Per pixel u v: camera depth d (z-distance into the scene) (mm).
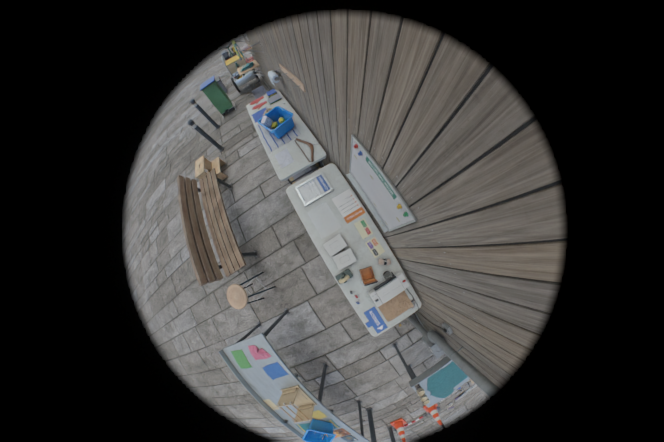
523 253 221
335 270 1253
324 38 333
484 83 131
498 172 215
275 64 1019
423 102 278
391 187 691
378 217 1102
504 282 304
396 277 1183
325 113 868
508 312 307
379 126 503
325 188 1349
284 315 1742
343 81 475
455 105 214
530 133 114
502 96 120
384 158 620
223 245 1574
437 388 1001
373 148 649
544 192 134
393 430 1453
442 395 977
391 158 572
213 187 1700
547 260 159
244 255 1684
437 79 202
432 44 144
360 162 857
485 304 420
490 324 414
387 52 235
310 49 450
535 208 164
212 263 1423
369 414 1465
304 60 570
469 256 429
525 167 154
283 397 919
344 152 1028
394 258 1265
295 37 441
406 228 819
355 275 1246
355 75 396
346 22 217
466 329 632
